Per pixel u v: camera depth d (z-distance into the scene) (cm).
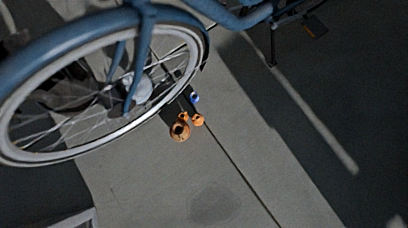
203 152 107.0
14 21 122.9
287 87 114.1
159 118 110.6
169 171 105.2
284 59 117.4
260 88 114.0
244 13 87.6
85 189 103.5
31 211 101.4
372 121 110.1
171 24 52.8
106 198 102.6
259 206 101.7
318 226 99.9
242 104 112.2
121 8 42.8
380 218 100.5
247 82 114.7
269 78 115.1
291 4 88.0
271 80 114.9
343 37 120.1
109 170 105.3
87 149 89.9
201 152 107.0
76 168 105.5
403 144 107.7
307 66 116.5
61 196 102.8
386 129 109.3
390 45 119.0
